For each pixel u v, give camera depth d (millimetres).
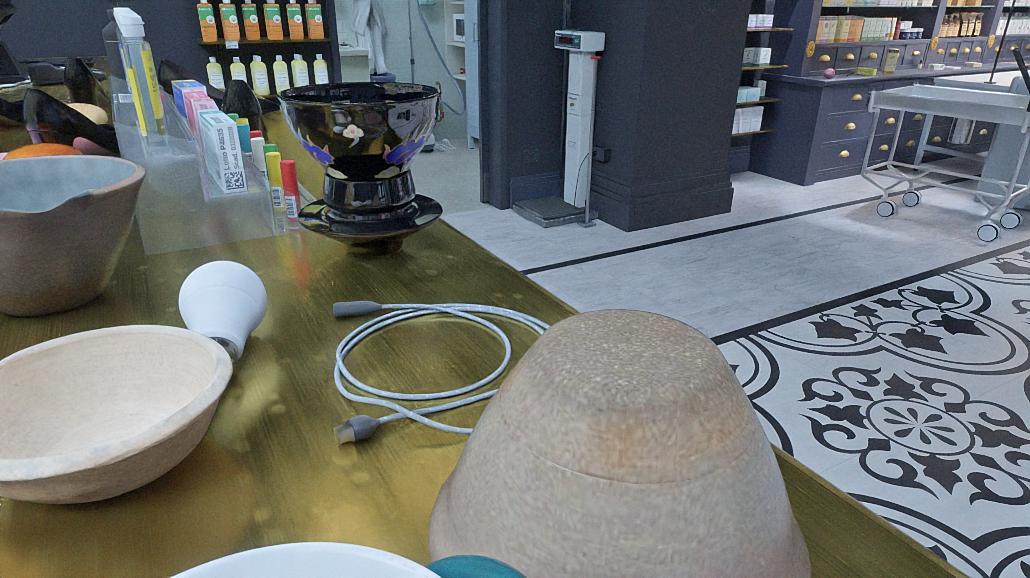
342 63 5227
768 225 4195
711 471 249
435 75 6207
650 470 243
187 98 836
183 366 402
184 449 345
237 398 428
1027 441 2182
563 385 259
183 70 1376
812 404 2367
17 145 1102
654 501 242
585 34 3784
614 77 3915
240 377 451
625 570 242
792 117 5009
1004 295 3247
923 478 2010
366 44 5720
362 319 532
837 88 4838
